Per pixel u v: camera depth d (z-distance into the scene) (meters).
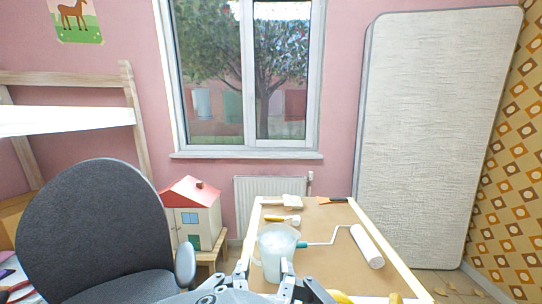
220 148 1.731
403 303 0.505
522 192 1.269
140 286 0.886
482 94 1.336
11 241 1.225
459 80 1.320
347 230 0.833
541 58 1.201
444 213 1.521
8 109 0.823
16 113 0.845
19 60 1.498
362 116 1.392
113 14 1.394
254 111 1.613
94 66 1.491
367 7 1.339
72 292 0.868
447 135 1.398
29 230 0.732
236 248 1.879
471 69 1.305
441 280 1.546
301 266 0.645
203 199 1.328
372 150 1.434
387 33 1.271
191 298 0.054
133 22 1.402
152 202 0.880
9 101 1.517
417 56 1.294
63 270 0.820
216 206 1.476
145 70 1.488
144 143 1.570
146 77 1.501
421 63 1.304
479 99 1.342
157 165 1.701
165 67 1.507
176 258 0.835
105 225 0.875
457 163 1.438
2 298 0.688
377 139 1.418
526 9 1.280
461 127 1.386
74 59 1.483
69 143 1.666
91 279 0.902
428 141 1.410
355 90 1.488
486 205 1.466
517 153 1.294
